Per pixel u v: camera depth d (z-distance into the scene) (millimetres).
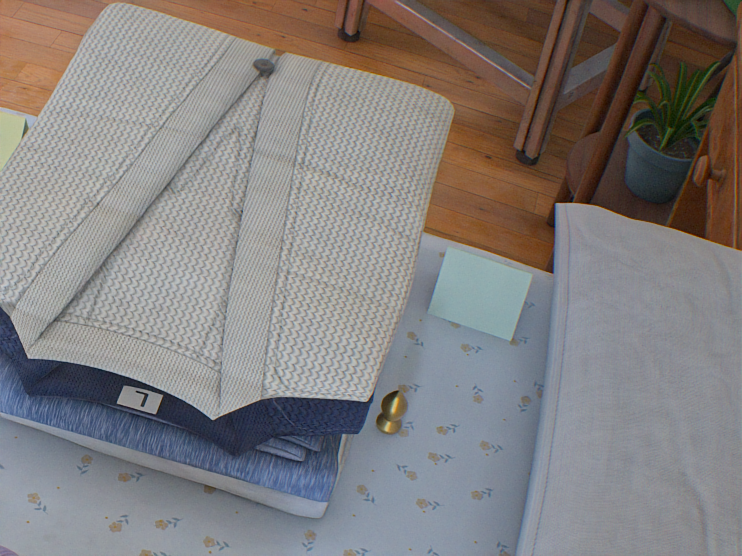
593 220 1006
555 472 835
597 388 866
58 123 952
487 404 993
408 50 2344
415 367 1015
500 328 1037
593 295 930
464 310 1042
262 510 922
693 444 814
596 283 940
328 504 927
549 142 2191
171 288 873
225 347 841
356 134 942
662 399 841
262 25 2367
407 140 937
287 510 912
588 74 2098
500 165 2140
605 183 1805
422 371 1012
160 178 915
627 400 848
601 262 953
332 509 924
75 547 896
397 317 852
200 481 923
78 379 902
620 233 977
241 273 867
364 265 874
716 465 802
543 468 854
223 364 836
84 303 870
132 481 934
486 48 2124
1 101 2184
